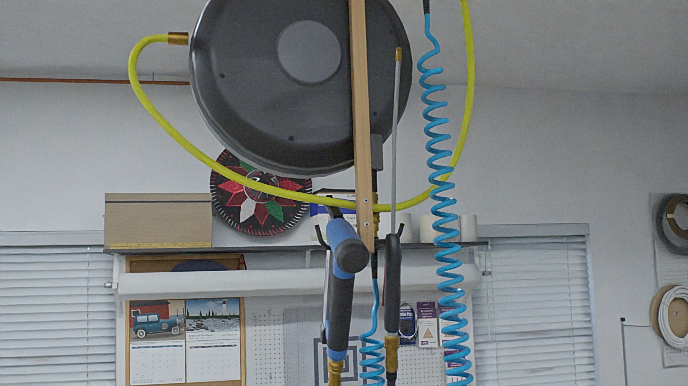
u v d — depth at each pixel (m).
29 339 3.293
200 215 3.250
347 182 3.724
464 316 3.761
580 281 3.988
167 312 3.403
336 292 0.908
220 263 3.494
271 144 0.980
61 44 3.056
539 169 3.997
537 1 2.756
